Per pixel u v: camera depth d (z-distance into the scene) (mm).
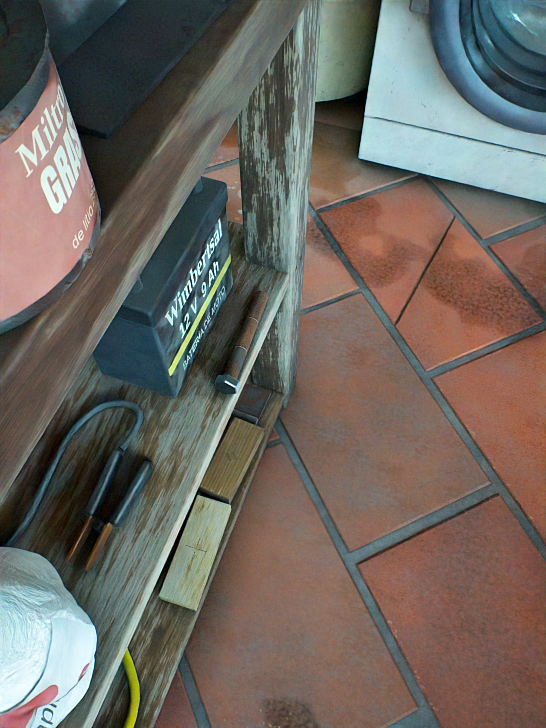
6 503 467
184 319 473
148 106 214
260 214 530
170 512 463
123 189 193
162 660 635
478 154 995
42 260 157
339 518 764
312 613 705
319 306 941
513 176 1006
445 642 689
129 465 483
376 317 925
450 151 1009
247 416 772
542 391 858
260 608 708
